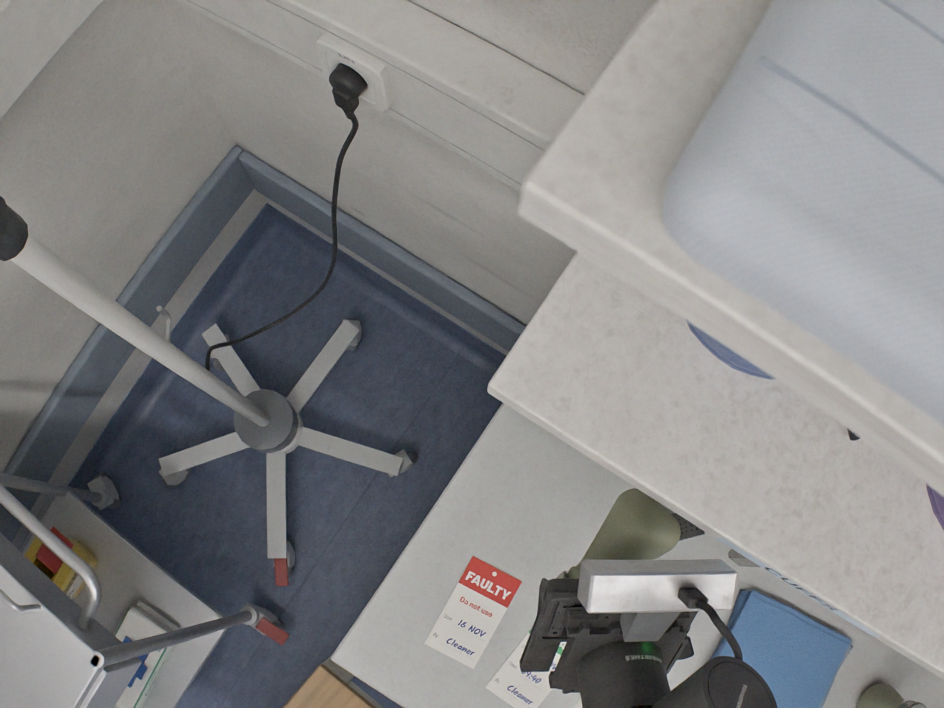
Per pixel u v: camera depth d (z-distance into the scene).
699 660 0.843
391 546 1.734
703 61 0.220
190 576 1.698
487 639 0.841
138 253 1.423
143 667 1.316
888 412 0.198
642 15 0.563
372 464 1.646
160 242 1.460
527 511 0.878
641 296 0.487
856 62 0.182
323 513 1.745
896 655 0.847
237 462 1.764
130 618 1.342
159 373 1.779
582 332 0.480
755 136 0.175
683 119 0.215
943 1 0.190
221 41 1.081
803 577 0.450
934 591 0.449
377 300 1.862
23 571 0.951
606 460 0.463
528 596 0.856
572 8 0.603
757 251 0.176
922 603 0.447
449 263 1.400
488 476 0.885
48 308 1.241
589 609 0.437
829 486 0.463
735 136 0.176
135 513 1.725
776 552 0.453
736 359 0.464
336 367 1.823
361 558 1.726
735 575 0.448
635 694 0.455
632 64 0.219
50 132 1.006
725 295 0.203
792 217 0.171
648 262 0.206
